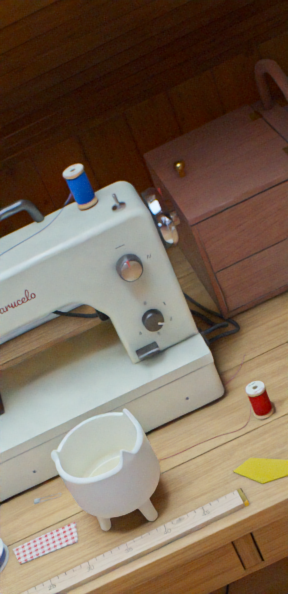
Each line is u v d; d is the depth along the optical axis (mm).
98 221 1025
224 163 1231
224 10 1596
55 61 1423
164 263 1067
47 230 1053
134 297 1086
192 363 1120
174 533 1037
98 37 1407
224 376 1205
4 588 1083
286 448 1077
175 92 2017
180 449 1139
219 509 1038
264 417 1121
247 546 1119
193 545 1033
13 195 2066
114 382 1143
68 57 1435
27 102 1577
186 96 2030
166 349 1151
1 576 1099
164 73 1846
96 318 1405
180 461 1125
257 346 1223
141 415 1151
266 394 1104
